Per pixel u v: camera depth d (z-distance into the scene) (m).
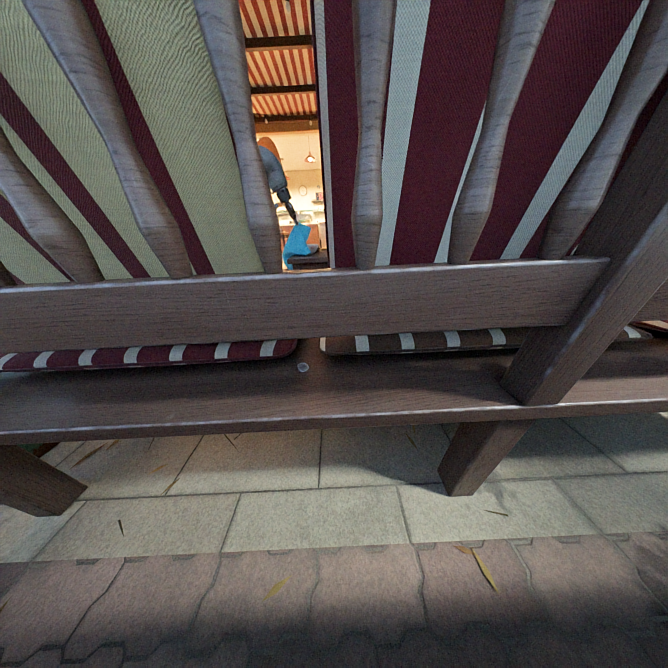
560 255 0.163
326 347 0.338
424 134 0.168
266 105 3.053
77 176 0.162
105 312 0.176
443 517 0.400
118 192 0.171
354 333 0.195
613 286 0.164
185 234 0.196
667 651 0.266
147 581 0.342
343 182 0.203
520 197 0.195
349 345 0.332
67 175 0.162
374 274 0.164
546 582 0.321
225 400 0.283
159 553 0.372
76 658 0.281
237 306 0.176
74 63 0.103
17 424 0.261
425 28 0.134
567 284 0.173
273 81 2.597
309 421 0.252
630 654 0.265
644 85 0.114
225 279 0.164
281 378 0.321
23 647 0.291
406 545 0.367
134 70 0.127
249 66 2.339
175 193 0.172
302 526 0.398
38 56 0.120
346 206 0.217
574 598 0.306
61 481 0.435
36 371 0.340
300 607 0.311
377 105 0.116
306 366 0.338
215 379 0.327
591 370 0.303
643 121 0.157
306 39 2.013
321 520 0.405
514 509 0.406
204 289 0.167
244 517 0.415
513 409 0.250
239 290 0.169
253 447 0.554
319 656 0.274
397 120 0.164
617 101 0.122
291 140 4.538
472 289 0.173
